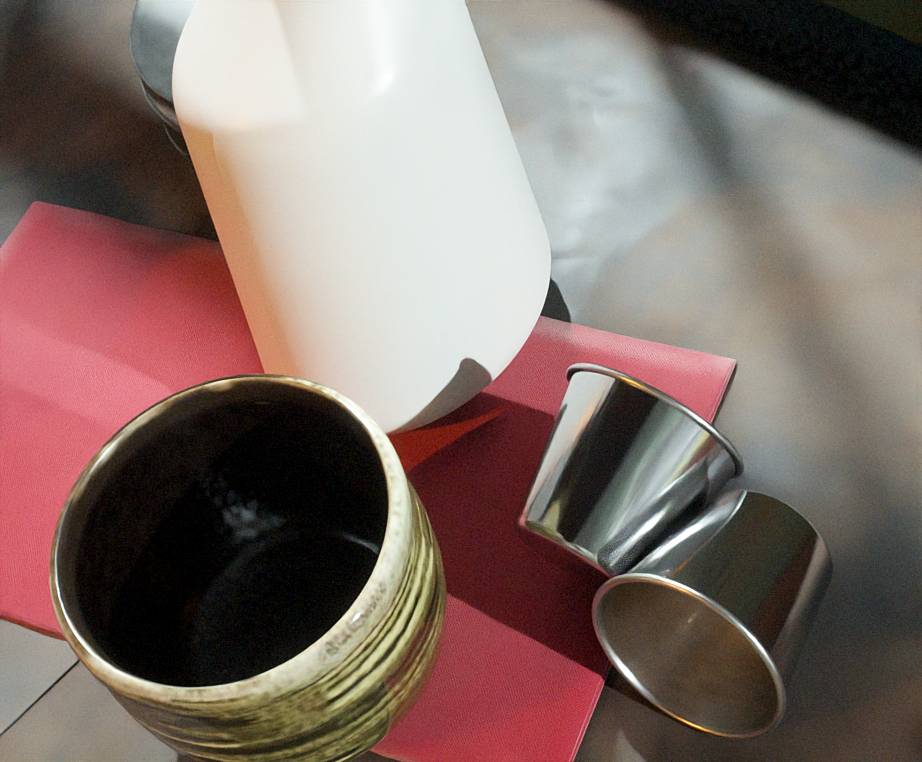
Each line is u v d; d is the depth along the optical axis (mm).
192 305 562
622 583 438
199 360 548
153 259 578
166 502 455
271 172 423
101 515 432
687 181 555
